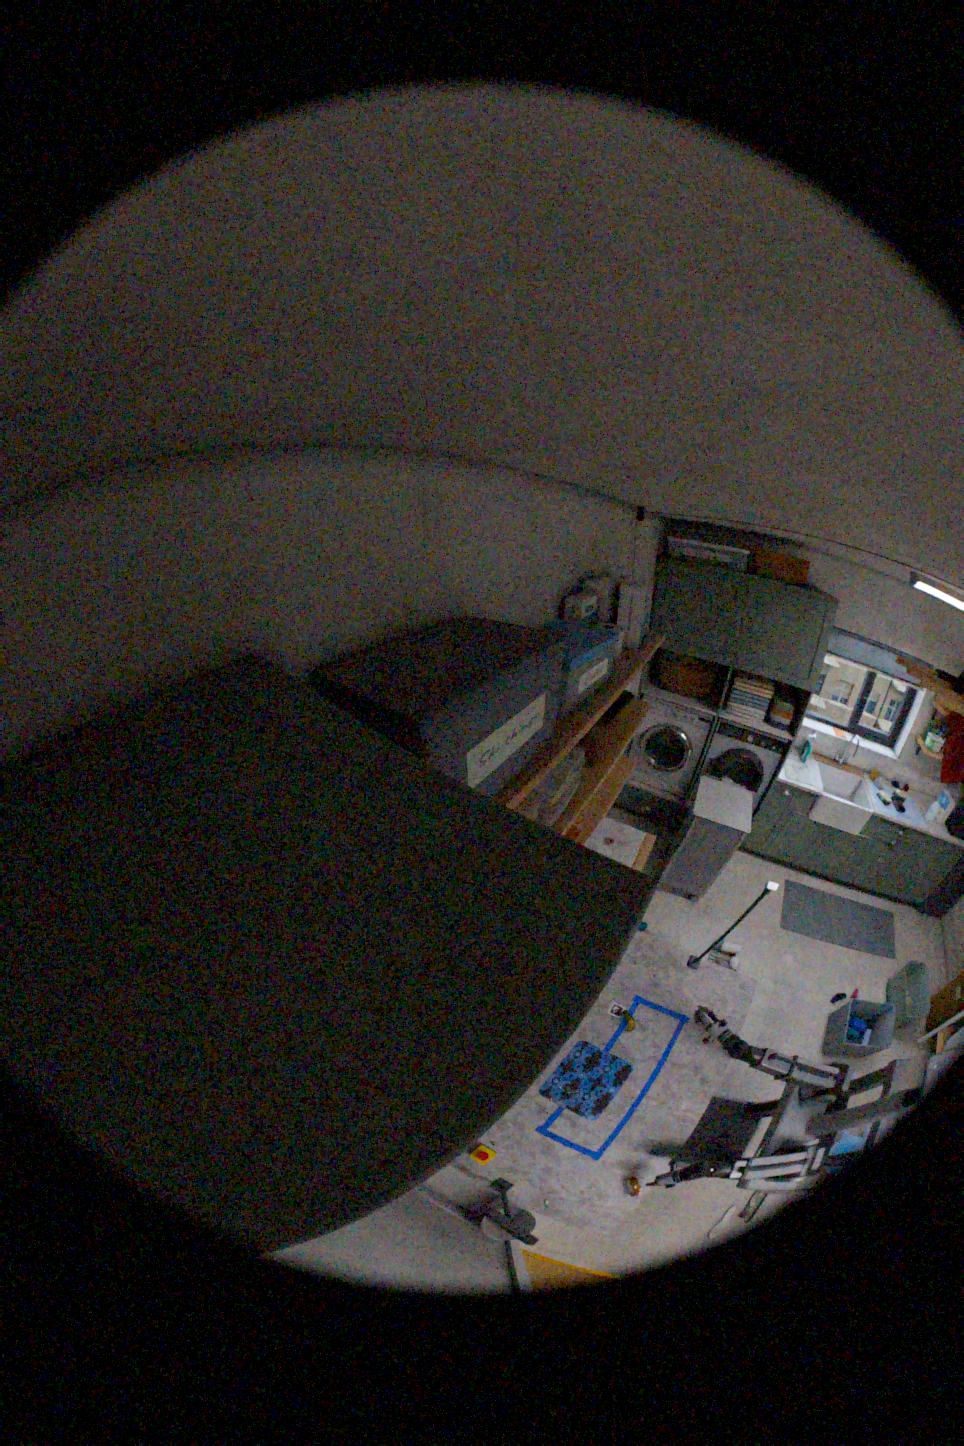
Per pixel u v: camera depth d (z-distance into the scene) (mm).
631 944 1219
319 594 492
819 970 1075
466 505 670
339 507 469
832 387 89
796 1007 929
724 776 2116
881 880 1254
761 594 1681
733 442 295
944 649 946
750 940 1570
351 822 172
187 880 121
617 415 306
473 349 181
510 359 197
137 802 162
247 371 150
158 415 152
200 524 322
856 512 354
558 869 144
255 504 370
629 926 112
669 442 372
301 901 125
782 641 1670
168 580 312
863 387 64
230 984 81
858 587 1491
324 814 176
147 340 63
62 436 86
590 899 127
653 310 101
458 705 400
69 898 79
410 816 177
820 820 1715
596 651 793
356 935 113
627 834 1718
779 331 70
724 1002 818
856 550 853
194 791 182
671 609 2149
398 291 102
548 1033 76
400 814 179
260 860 142
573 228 50
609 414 307
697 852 1901
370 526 522
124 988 57
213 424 220
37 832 103
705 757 2384
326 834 163
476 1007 88
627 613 1141
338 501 464
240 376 153
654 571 2106
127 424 136
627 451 470
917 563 454
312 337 133
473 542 719
